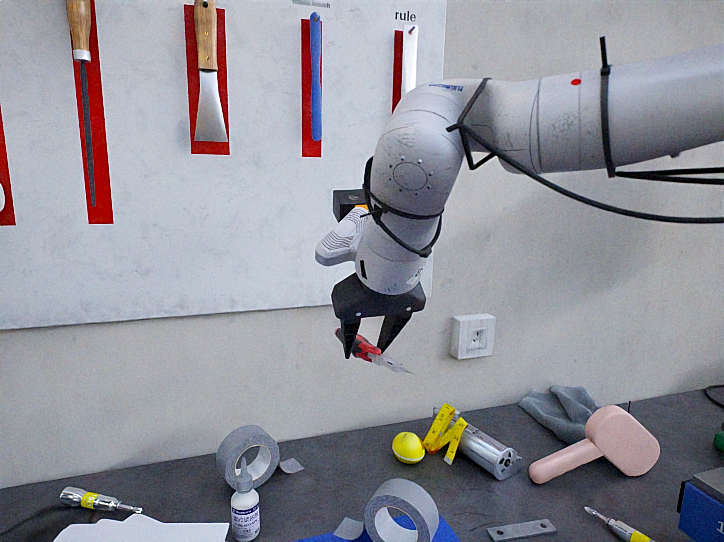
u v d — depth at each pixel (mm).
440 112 375
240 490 669
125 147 744
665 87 301
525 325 1088
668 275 1205
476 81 383
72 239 745
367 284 516
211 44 722
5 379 765
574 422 960
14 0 663
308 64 808
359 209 559
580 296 1124
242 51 770
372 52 839
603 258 1123
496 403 1106
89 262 760
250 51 774
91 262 761
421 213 415
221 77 768
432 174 368
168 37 733
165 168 768
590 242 1101
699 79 292
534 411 1030
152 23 722
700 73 292
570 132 329
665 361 1265
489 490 794
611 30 1004
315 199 858
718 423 1123
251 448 899
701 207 1194
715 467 954
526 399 1088
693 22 1070
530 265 1058
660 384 1277
